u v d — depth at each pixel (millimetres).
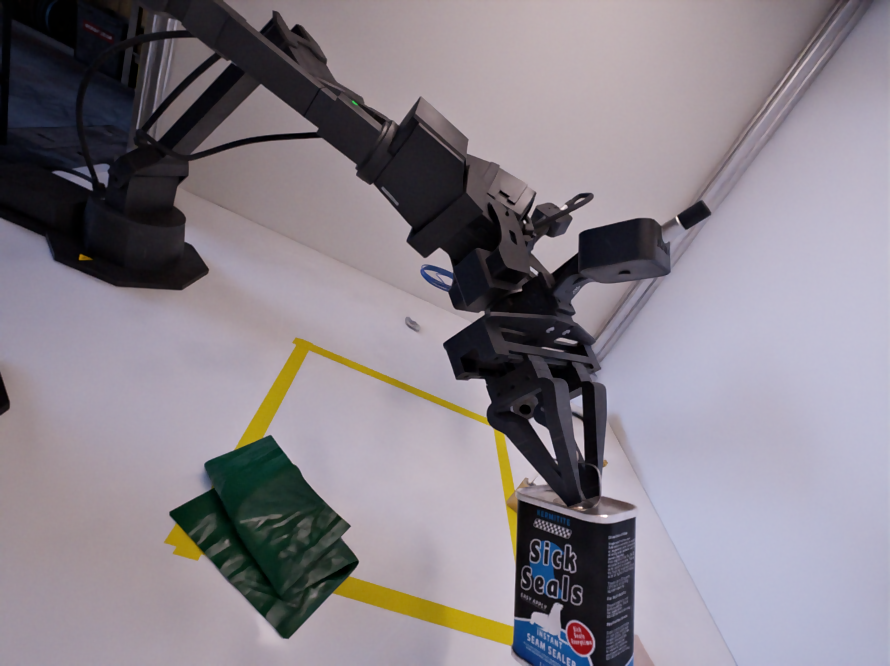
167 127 961
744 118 957
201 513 422
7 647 293
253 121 957
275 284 856
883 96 731
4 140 2269
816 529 571
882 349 584
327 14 870
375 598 437
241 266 852
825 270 703
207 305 701
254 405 573
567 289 308
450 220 333
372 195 1029
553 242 1082
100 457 425
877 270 630
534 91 932
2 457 385
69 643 308
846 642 499
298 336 748
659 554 717
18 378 452
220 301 726
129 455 440
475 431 761
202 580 379
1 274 555
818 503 581
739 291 849
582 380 322
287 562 407
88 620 323
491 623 474
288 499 444
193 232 874
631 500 813
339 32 883
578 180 1015
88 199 647
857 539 528
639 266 271
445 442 697
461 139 316
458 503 600
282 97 281
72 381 478
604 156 992
